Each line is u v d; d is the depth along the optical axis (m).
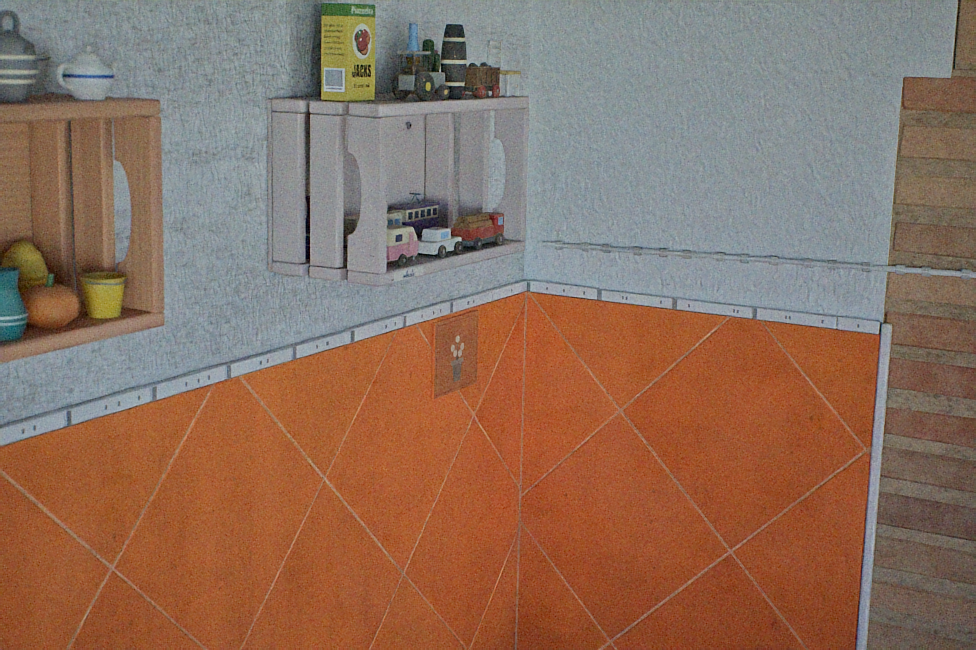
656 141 1.737
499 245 1.529
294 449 1.452
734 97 1.680
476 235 1.493
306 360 1.452
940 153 1.575
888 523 1.668
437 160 1.597
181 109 1.264
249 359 1.374
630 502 1.820
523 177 1.549
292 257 1.376
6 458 1.124
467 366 1.728
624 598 1.847
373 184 1.317
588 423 1.833
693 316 1.738
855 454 1.665
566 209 1.811
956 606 1.645
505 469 1.855
